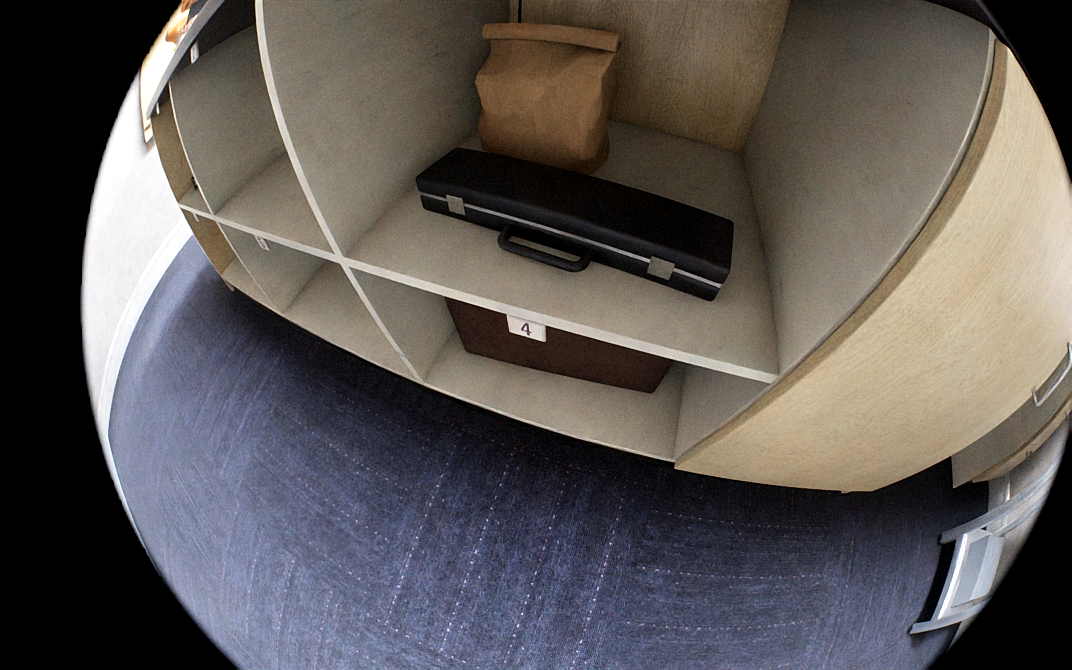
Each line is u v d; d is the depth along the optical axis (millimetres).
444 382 665
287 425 623
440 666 352
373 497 571
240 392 636
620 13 481
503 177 387
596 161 512
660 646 427
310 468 574
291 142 230
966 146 88
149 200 586
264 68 159
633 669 391
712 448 455
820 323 256
